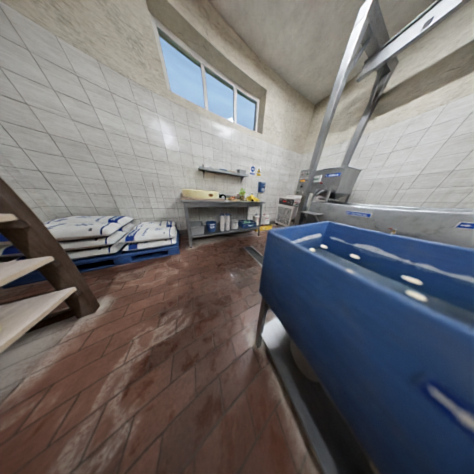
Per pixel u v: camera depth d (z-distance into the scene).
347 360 0.306
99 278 1.315
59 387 0.712
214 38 1.865
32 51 1.396
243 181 2.782
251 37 1.985
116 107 1.623
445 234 1.273
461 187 1.780
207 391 0.660
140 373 0.716
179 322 0.928
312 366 0.400
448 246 0.494
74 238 1.286
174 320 0.940
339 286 0.289
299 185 2.190
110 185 1.791
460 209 1.650
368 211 1.625
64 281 0.859
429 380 0.218
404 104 2.059
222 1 1.755
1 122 1.427
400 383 0.243
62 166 1.600
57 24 1.411
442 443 0.228
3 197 0.678
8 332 0.678
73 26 1.437
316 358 0.381
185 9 1.698
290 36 1.958
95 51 1.499
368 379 0.280
